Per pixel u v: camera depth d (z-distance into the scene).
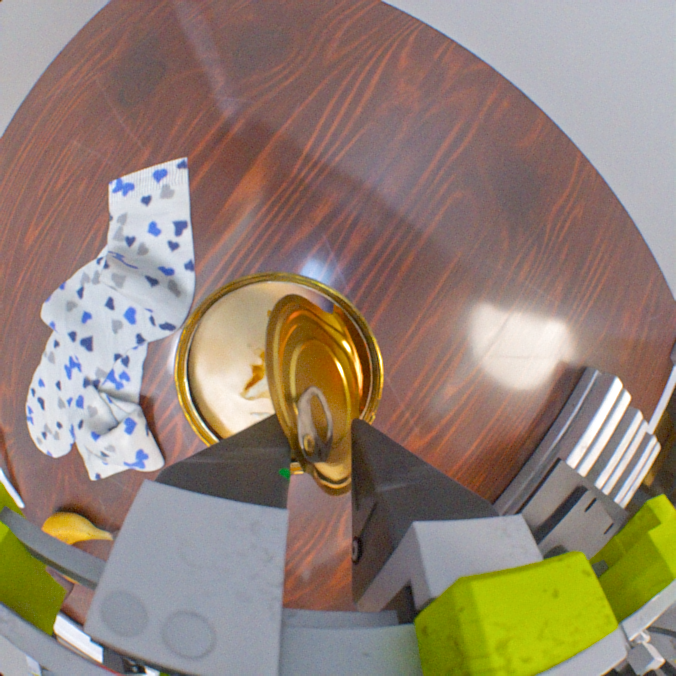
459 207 0.208
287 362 0.094
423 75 0.190
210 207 0.194
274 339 0.087
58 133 0.165
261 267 0.203
